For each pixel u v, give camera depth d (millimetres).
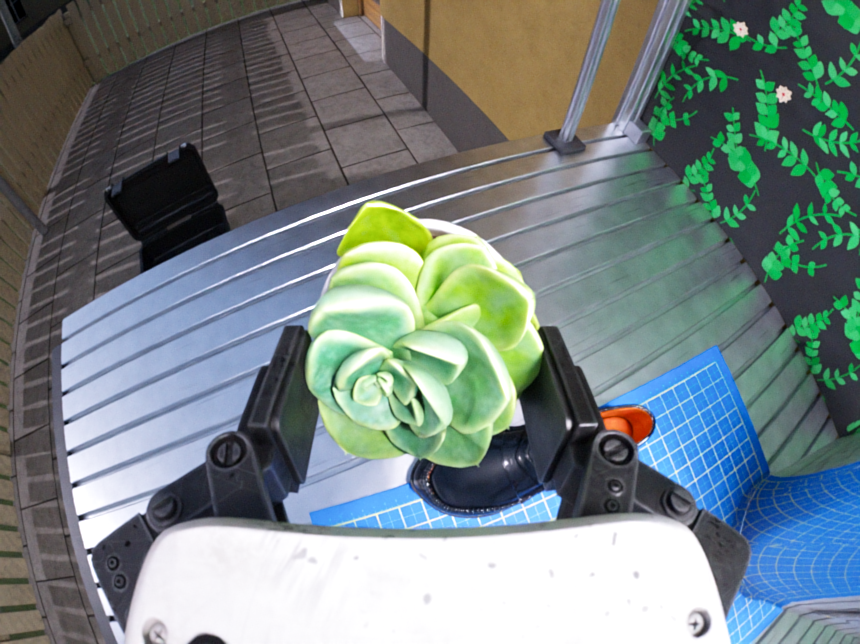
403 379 101
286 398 91
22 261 1466
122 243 1596
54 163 1878
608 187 601
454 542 52
